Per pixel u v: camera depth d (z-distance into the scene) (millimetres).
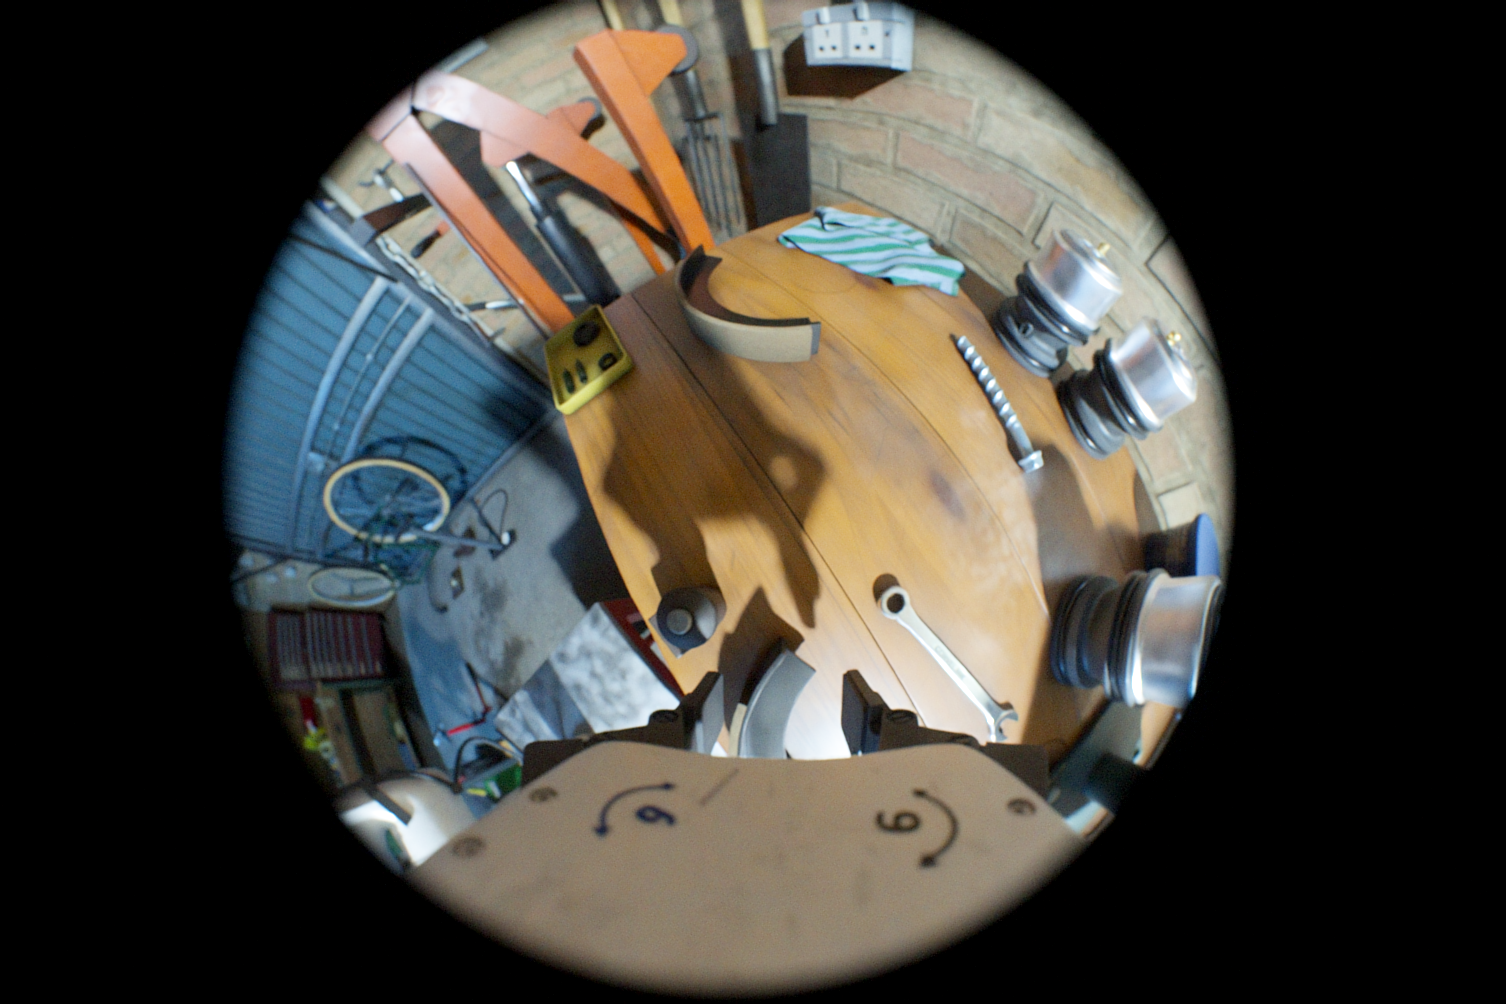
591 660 342
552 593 1107
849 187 289
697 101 257
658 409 211
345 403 474
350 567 668
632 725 304
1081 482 123
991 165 100
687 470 192
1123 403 74
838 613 149
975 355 160
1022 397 154
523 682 1010
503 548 1219
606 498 199
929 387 174
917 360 181
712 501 183
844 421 180
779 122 225
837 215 229
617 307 266
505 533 1214
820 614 151
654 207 502
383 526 991
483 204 278
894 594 145
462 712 1012
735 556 170
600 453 212
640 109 156
